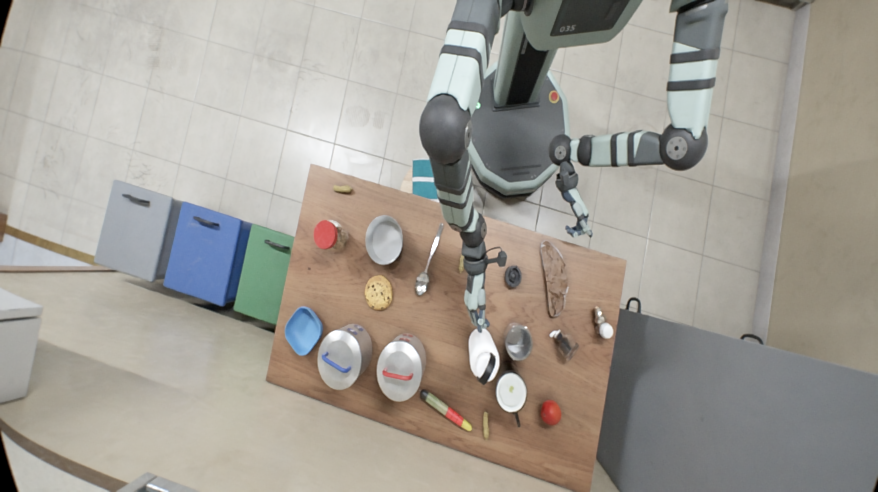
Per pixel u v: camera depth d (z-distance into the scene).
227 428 0.758
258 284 1.335
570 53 1.789
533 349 0.975
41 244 1.876
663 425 0.882
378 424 0.978
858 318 1.230
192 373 0.931
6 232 1.893
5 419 0.584
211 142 1.864
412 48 1.837
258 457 0.701
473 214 0.738
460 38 0.553
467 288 0.844
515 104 1.517
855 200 1.310
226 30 1.902
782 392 0.594
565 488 0.949
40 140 1.919
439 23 1.838
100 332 0.998
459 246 1.005
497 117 1.537
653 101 1.750
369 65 1.844
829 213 1.401
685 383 0.830
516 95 1.437
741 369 0.682
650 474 0.898
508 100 1.475
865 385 0.475
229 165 1.850
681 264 1.691
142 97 1.902
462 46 0.545
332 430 0.877
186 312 1.345
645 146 0.749
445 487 0.794
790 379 0.584
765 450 0.605
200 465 0.636
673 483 0.810
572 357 0.968
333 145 1.825
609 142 0.809
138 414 0.718
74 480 0.533
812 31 1.628
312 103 1.847
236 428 0.767
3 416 0.587
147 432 0.677
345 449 0.817
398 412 0.984
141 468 0.593
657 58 1.763
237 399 0.878
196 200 1.847
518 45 1.104
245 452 0.703
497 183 1.526
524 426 0.963
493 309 0.988
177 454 0.645
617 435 1.093
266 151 1.844
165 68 1.906
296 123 1.845
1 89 1.958
